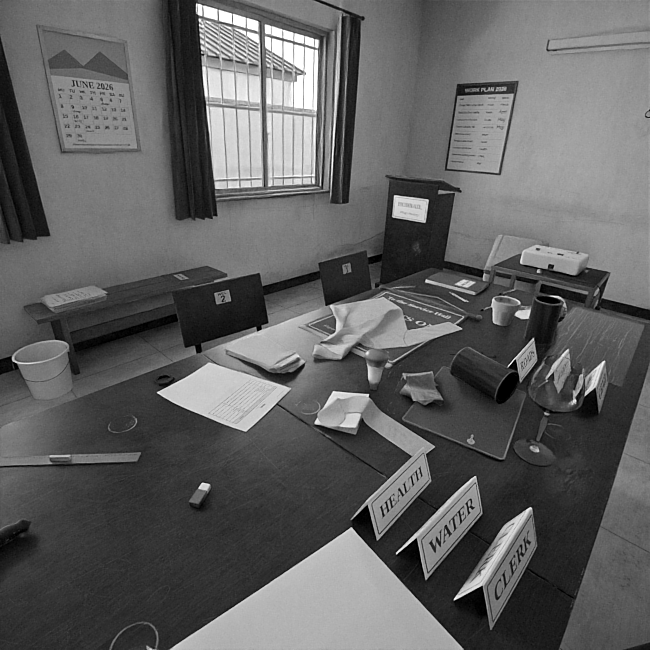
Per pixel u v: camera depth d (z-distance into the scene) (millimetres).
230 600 574
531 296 1876
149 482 770
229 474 799
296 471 814
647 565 1415
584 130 3583
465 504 693
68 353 2362
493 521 718
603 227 3702
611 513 1629
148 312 2798
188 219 3022
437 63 4307
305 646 520
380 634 537
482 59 3990
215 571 614
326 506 737
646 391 2513
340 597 582
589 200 3717
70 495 731
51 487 745
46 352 2297
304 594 583
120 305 2840
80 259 2549
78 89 2243
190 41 2518
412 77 4474
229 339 2964
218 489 762
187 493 750
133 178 2633
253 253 3592
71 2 2093
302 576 609
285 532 683
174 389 1054
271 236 3685
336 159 3843
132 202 2678
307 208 3912
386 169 4656
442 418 987
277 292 3936
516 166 4071
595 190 3661
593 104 3479
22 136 2041
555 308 1327
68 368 2246
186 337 1575
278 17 3107
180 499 737
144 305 2977
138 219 2744
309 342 1348
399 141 4671
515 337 1449
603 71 3360
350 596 584
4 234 2075
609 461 869
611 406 1065
